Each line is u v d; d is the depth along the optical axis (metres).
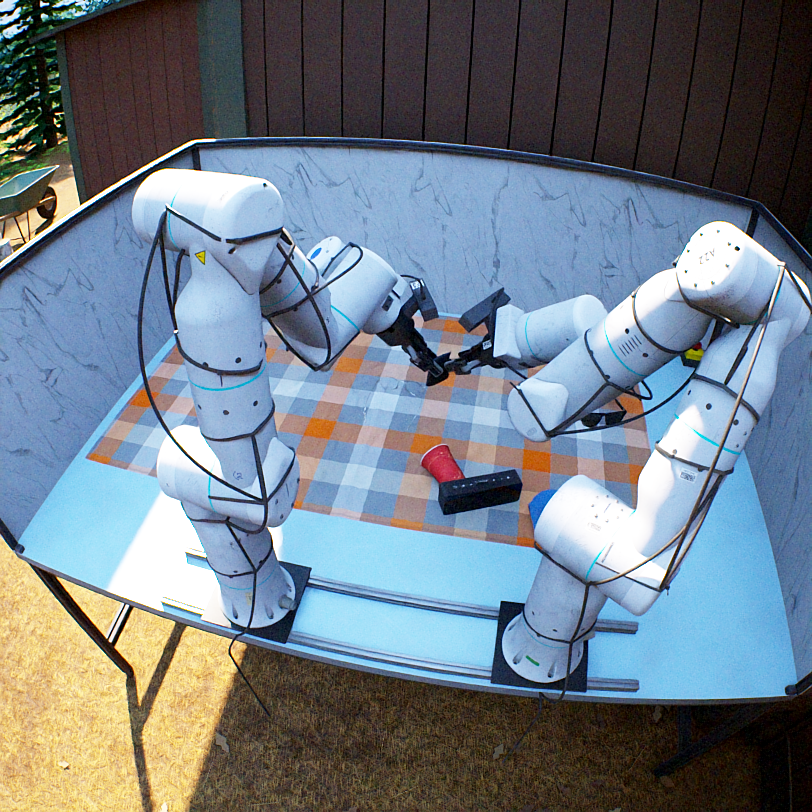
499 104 1.529
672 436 0.644
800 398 1.155
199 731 1.476
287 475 0.777
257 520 0.762
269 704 1.583
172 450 0.769
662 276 0.647
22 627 1.639
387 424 1.487
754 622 1.029
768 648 0.974
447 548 1.196
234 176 0.541
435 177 1.614
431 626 1.050
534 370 1.692
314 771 1.421
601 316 0.904
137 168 4.424
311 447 1.411
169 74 3.786
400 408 1.537
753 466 1.375
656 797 1.332
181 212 0.536
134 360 1.575
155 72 3.779
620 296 1.755
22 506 1.120
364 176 1.648
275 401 1.540
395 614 1.068
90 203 1.195
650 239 1.604
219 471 0.752
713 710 1.429
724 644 0.995
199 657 1.684
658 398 1.617
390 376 1.640
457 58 1.455
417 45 1.446
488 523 1.250
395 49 1.465
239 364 0.631
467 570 1.154
